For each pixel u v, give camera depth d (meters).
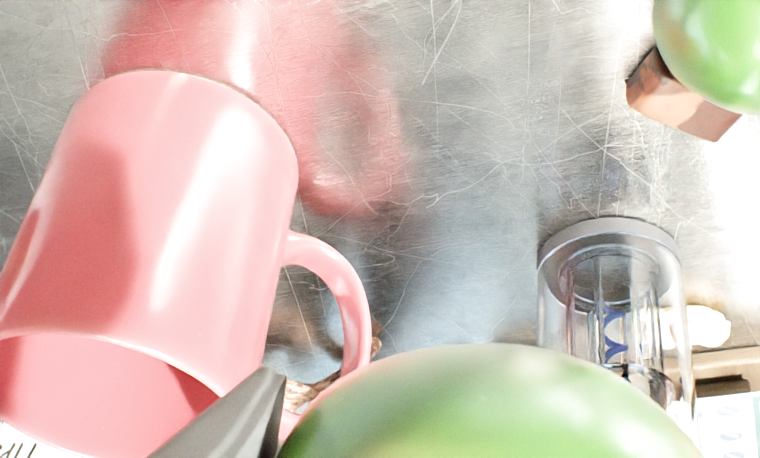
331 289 0.336
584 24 0.261
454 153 0.306
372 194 0.326
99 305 0.234
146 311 0.237
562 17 0.260
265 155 0.292
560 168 0.306
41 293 0.238
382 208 0.332
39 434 0.283
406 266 0.356
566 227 0.329
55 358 0.297
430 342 0.395
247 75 0.289
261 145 0.292
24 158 0.331
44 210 0.262
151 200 0.258
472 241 0.340
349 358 0.318
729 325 0.353
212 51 0.283
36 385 0.288
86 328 0.230
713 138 0.270
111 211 0.254
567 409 0.075
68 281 0.239
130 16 0.276
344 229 0.343
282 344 0.409
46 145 0.324
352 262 0.358
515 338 0.386
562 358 0.084
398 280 0.363
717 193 0.307
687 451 0.077
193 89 0.286
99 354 0.309
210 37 0.279
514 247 0.341
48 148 0.325
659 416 0.079
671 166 0.300
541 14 0.260
